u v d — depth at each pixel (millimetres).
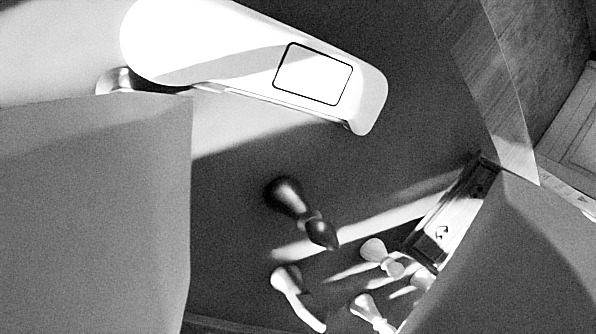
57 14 132
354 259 316
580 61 1921
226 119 198
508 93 317
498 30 1368
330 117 216
